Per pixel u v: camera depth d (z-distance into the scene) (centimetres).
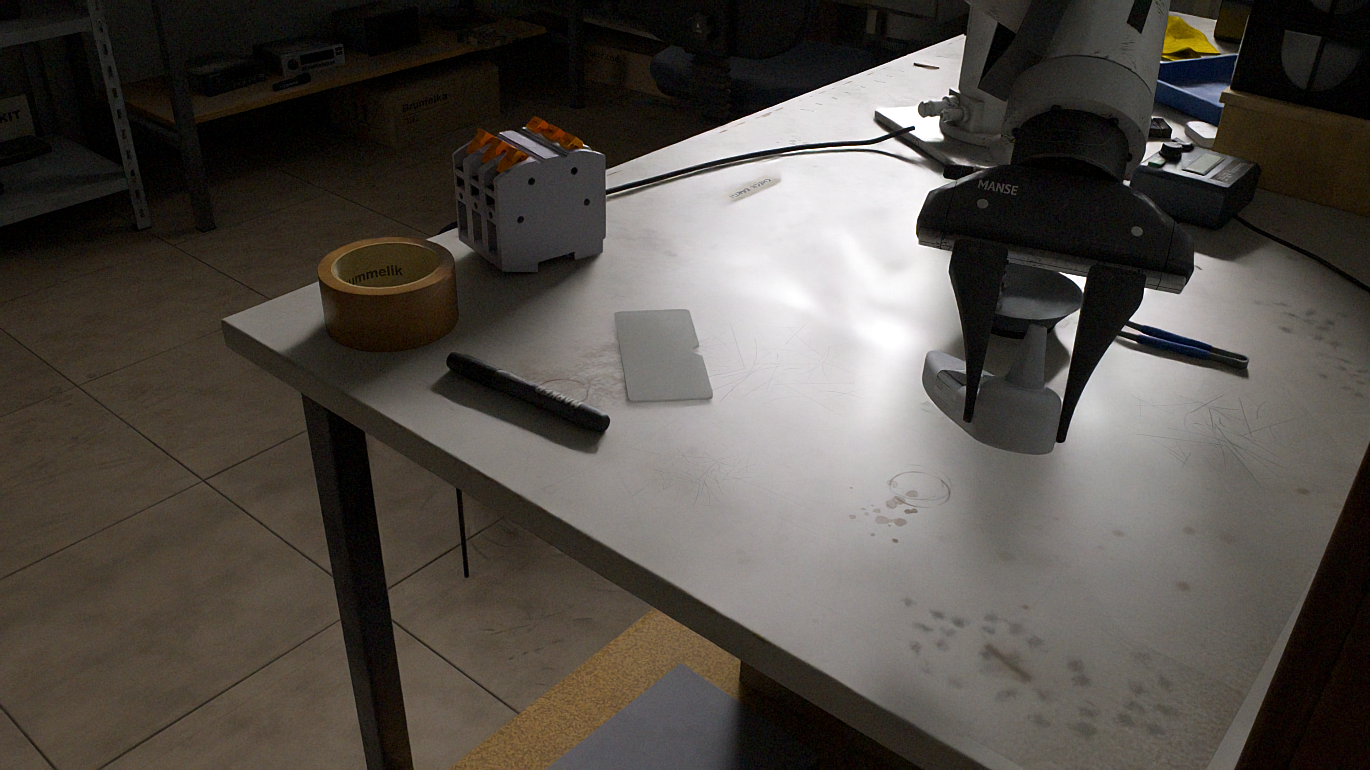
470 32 343.0
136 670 157.6
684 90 253.3
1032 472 74.7
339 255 88.4
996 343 89.3
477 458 74.3
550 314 91.3
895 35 370.7
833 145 125.1
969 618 62.8
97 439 204.3
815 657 60.0
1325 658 28.9
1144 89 59.5
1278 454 77.3
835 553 67.2
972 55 122.7
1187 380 85.3
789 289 96.2
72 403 214.0
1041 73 60.0
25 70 289.5
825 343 88.5
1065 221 57.7
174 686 155.3
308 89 302.2
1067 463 75.7
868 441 77.3
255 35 335.5
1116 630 62.3
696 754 121.0
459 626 167.0
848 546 67.8
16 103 279.4
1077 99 58.2
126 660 159.1
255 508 189.0
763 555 66.9
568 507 70.2
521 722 127.9
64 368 224.5
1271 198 117.2
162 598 170.0
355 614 104.1
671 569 65.6
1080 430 79.1
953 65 154.8
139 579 173.4
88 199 267.3
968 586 65.1
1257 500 72.8
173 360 228.2
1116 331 56.0
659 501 71.0
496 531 185.8
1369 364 88.2
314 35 350.6
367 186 307.6
